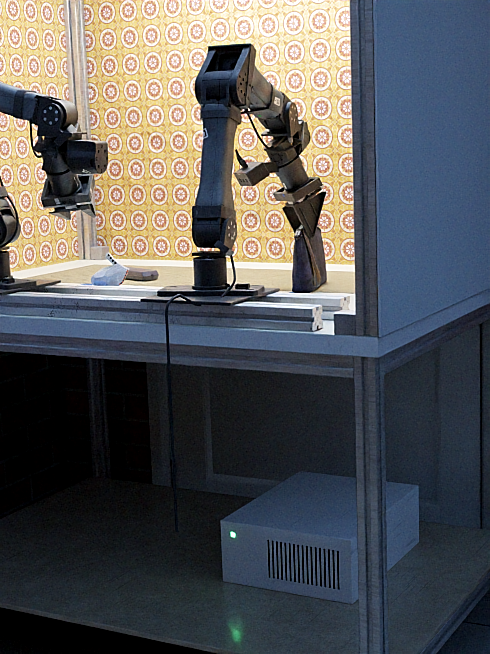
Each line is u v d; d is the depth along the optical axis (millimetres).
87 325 2125
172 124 3040
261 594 2409
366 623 1958
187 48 2981
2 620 2882
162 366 3266
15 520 2938
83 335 2134
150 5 3013
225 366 2008
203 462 3268
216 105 2072
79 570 2580
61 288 2304
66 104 2206
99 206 3197
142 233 3143
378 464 1903
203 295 2056
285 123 2305
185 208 3064
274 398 3140
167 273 2808
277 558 2409
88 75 3143
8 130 2926
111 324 2099
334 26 2777
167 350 1978
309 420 3101
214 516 2913
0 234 2268
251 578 2449
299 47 2830
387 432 3002
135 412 3346
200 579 2503
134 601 2397
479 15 2210
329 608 2326
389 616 2278
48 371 3405
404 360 1987
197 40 2963
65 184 2256
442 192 2071
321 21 2791
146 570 2566
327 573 2357
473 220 2240
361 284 1847
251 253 2990
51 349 2189
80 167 2203
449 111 2083
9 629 2827
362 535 1933
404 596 2373
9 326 2216
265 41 2871
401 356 1984
